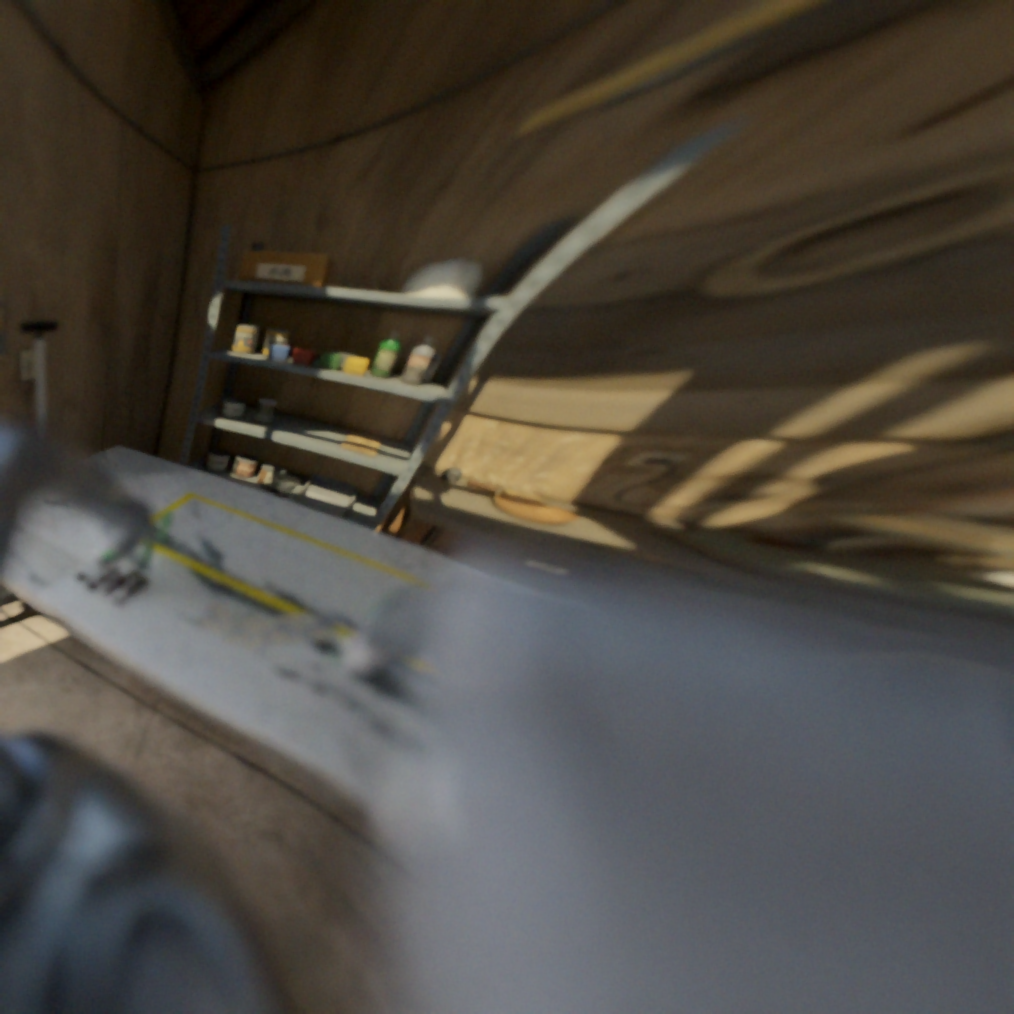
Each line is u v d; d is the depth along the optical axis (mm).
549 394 1020
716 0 794
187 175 1317
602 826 95
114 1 814
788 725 85
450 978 113
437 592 156
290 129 1099
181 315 1780
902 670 87
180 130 1162
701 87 808
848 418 864
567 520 980
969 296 790
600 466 1042
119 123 960
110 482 498
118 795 351
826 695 85
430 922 118
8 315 1062
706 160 819
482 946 104
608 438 1008
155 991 218
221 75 1145
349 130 1027
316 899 718
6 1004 156
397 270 1123
